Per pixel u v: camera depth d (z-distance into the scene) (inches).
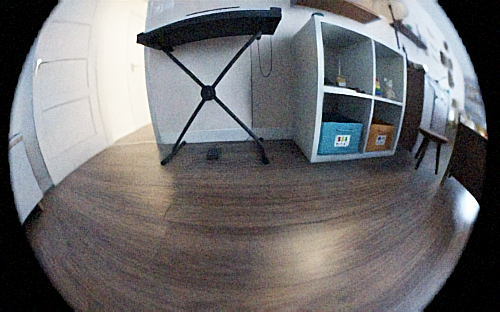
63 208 10.60
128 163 30.93
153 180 24.36
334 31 20.14
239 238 14.06
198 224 15.79
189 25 19.51
